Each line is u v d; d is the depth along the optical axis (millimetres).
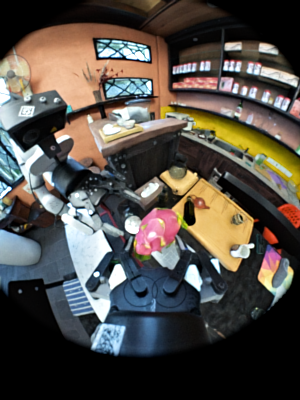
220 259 235
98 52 423
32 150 113
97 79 626
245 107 618
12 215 425
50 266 514
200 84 794
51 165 97
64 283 257
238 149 971
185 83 947
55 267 532
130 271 57
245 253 171
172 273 52
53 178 103
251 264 160
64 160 121
